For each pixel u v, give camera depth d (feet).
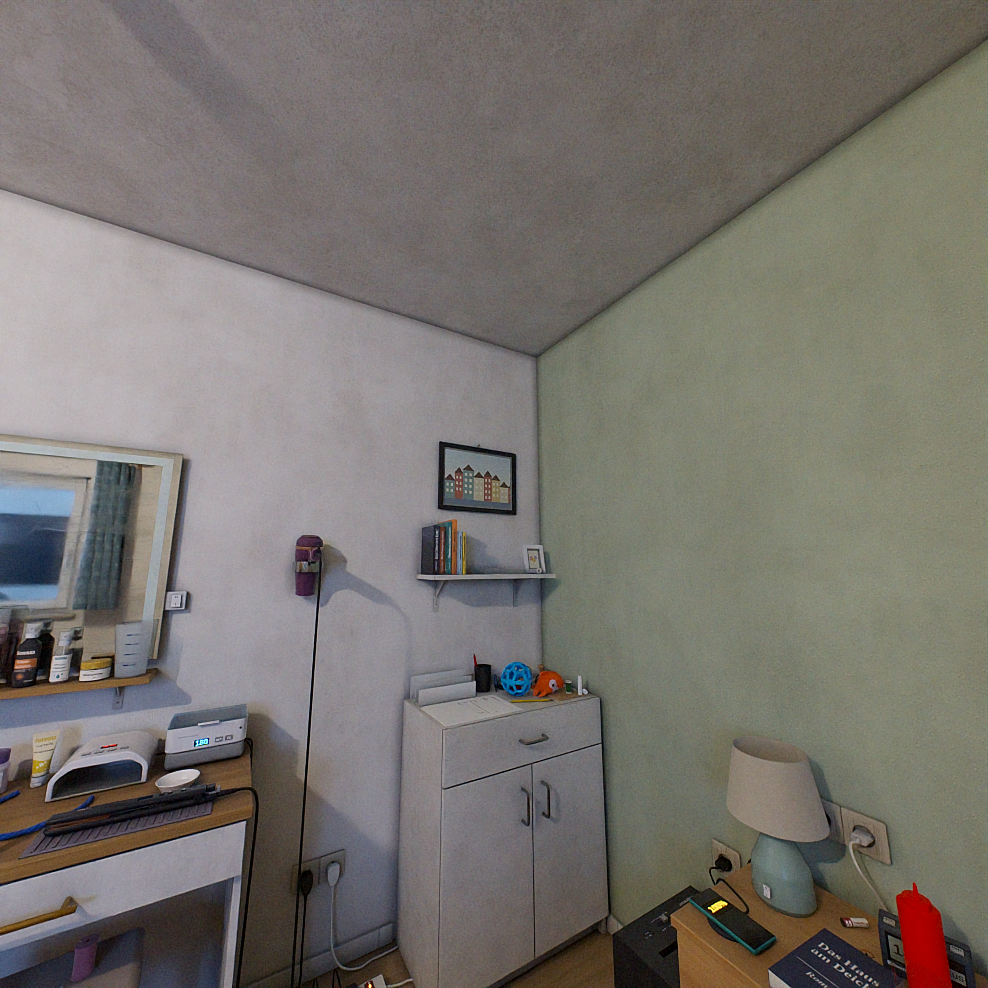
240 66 3.074
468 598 6.002
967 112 2.980
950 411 2.924
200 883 2.937
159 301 4.600
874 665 3.153
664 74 3.128
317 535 5.086
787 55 3.013
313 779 4.696
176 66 3.073
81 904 2.634
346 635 5.091
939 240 3.047
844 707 3.284
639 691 4.925
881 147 3.389
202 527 4.504
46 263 4.159
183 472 4.488
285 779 4.561
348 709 4.984
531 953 4.378
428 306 5.896
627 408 5.457
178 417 4.536
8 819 2.980
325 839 4.672
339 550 5.191
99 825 2.862
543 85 3.198
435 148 3.677
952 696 2.802
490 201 4.209
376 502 5.517
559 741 4.934
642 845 4.715
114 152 3.707
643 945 3.456
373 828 4.937
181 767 3.713
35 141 3.611
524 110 3.373
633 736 4.942
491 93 3.251
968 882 2.674
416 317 6.154
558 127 3.503
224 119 3.436
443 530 5.473
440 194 4.129
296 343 5.285
